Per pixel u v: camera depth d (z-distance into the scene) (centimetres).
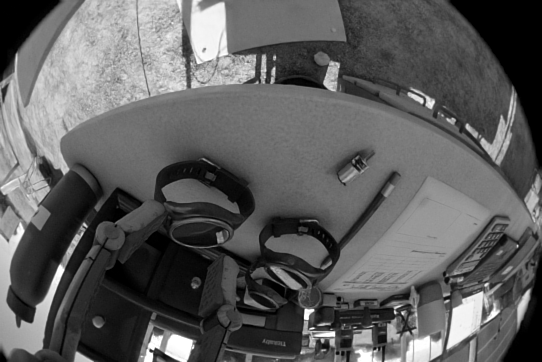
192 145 13.4
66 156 15.8
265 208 17.7
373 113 8.9
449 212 12.4
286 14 38.3
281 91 9.7
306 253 22.8
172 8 35.5
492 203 8.3
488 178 7.0
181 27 44.9
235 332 33.0
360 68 50.2
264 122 11.2
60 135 92.0
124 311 14.8
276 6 35.8
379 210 15.0
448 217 12.9
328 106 9.5
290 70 59.3
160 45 51.3
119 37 41.9
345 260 22.9
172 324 33.7
